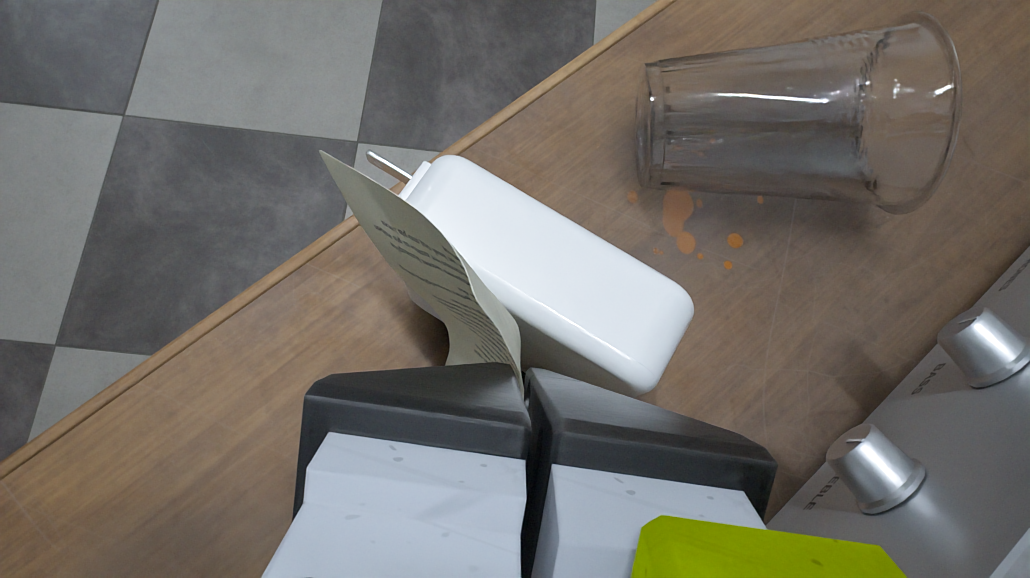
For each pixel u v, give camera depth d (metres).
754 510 0.072
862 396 0.239
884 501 0.164
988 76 0.284
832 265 0.253
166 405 0.222
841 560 0.055
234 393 0.224
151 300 1.123
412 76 1.282
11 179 1.166
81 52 1.247
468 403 0.078
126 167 1.188
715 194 0.259
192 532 0.211
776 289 0.249
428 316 0.237
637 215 0.254
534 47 1.320
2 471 0.213
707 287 0.247
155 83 1.239
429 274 0.163
